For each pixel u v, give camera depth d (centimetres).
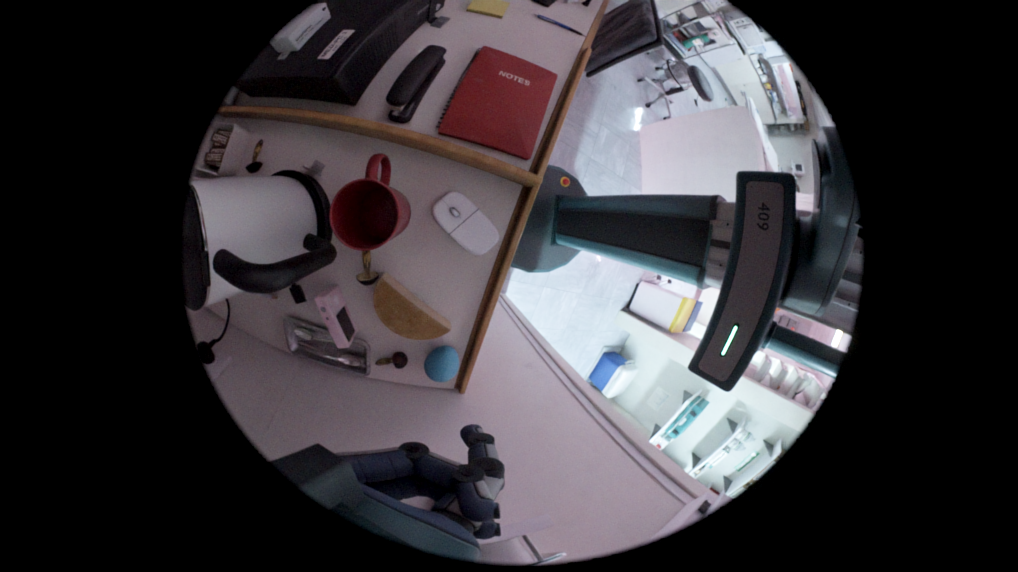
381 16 10.1
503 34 24.5
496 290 34.0
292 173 17.7
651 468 19.7
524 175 28.1
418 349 32.6
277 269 9.1
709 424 74.9
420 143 22.9
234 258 5.9
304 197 17.7
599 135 119.5
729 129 67.6
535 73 28.0
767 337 18.6
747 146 61.2
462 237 29.5
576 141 114.7
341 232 18.2
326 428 14.2
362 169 23.9
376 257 27.4
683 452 75.6
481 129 27.8
